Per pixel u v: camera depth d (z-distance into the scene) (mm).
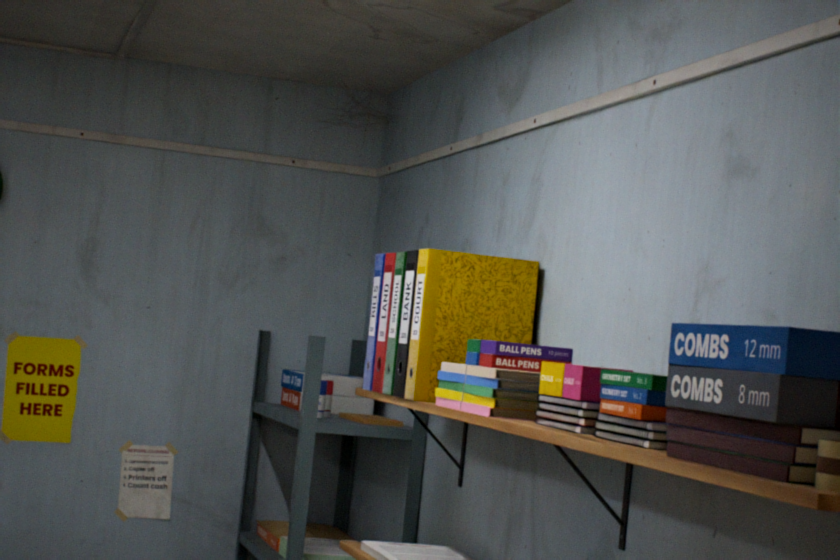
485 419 2711
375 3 3462
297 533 3823
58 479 4439
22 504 4410
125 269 4499
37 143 4438
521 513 3206
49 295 4440
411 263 3267
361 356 4653
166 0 3658
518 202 3439
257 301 4603
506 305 3195
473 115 3840
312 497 4638
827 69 2206
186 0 3635
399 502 4102
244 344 4590
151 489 4509
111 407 4482
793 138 2279
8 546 4398
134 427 4499
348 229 4681
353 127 4633
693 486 2467
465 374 2872
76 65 4471
